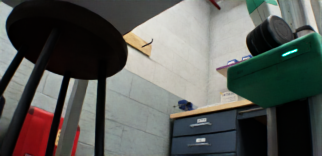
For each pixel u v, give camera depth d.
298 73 0.552
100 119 0.547
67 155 0.805
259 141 1.944
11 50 1.388
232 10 3.071
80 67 0.664
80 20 0.486
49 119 1.223
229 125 1.750
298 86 0.612
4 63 1.339
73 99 0.879
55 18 0.474
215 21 3.222
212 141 1.798
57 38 0.497
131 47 2.135
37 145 1.133
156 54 2.347
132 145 1.884
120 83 1.954
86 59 0.617
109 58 0.599
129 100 1.977
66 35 0.527
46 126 1.199
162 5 0.823
